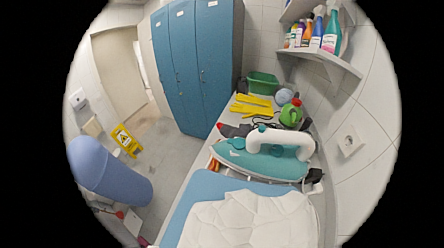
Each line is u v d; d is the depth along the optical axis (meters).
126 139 0.911
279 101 0.595
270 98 0.733
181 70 0.761
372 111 0.086
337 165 0.197
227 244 0.065
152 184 0.806
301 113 0.405
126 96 1.574
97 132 0.481
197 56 0.648
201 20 0.449
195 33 0.525
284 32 0.647
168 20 0.446
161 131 1.553
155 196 0.697
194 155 1.251
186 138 1.479
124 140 0.875
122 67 1.214
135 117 1.838
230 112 0.570
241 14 0.538
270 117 0.542
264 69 0.978
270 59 0.885
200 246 0.054
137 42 1.961
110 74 0.951
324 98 0.357
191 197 0.157
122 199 0.304
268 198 0.154
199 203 0.131
